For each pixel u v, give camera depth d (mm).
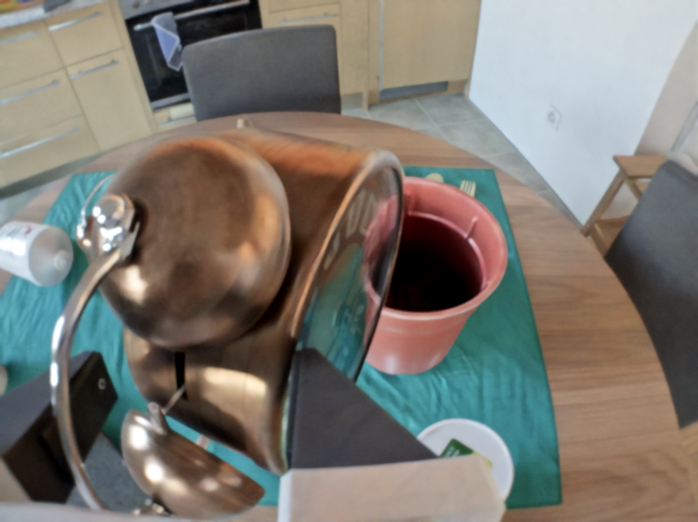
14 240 486
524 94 1781
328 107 988
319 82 946
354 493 50
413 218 442
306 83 941
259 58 887
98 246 75
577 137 1520
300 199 99
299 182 103
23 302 522
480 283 390
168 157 75
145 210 71
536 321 490
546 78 1591
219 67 880
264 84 924
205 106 929
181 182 72
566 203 1707
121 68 1601
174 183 72
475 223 399
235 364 93
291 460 66
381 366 441
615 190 1192
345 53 1898
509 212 611
